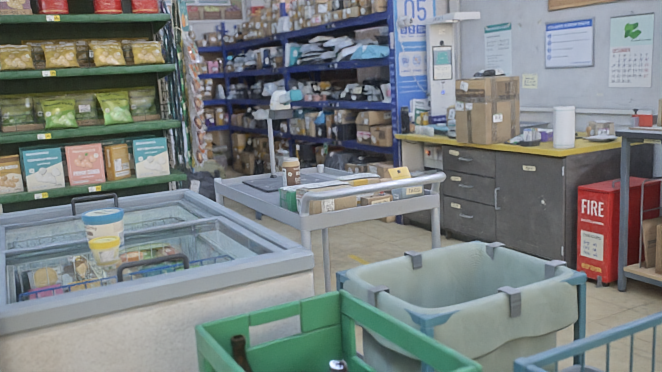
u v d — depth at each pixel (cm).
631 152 370.1
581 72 421.7
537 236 369.7
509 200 386.6
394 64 480.7
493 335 125.0
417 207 175.1
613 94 402.0
